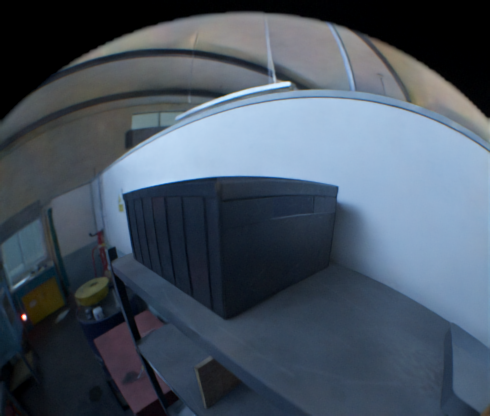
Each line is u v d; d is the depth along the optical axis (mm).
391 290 438
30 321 2950
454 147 127
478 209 180
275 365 281
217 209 236
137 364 1260
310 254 415
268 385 260
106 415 1929
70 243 2077
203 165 655
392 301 402
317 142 372
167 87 1768
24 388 2000
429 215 295
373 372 268
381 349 299
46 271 2869
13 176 1222
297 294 405
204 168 661
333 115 287
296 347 304
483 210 169
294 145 416
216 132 526
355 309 374
